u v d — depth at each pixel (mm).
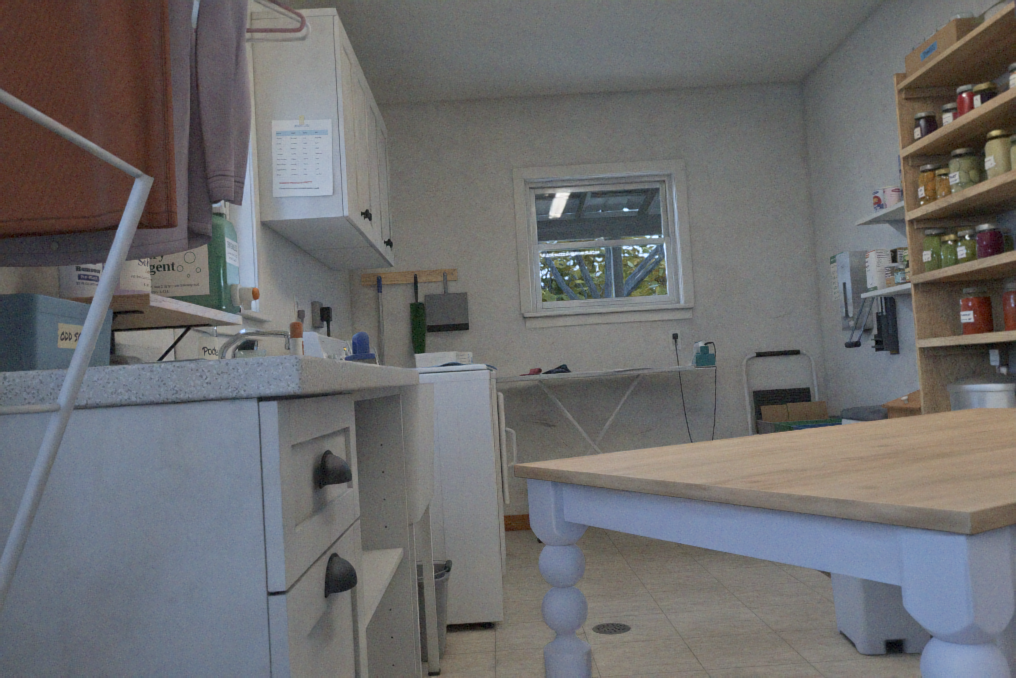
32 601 806
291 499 854
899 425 1562
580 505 1196
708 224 5118
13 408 642
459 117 5121
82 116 944
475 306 5068
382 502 2035
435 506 3057
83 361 714
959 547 707
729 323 5091
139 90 946
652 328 5081
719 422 5061
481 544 3054
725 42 4470
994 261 2718
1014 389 2870
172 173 945
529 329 5067
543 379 4622
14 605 806
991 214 3242
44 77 937
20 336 1092
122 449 815
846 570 825
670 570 3780
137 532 811
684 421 5058
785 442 1370
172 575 810
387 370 1467
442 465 3064
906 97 3282
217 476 815
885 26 4081
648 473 1072
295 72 3148
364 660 1222
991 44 2857
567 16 4024
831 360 4976
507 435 5034
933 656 732
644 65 4734
